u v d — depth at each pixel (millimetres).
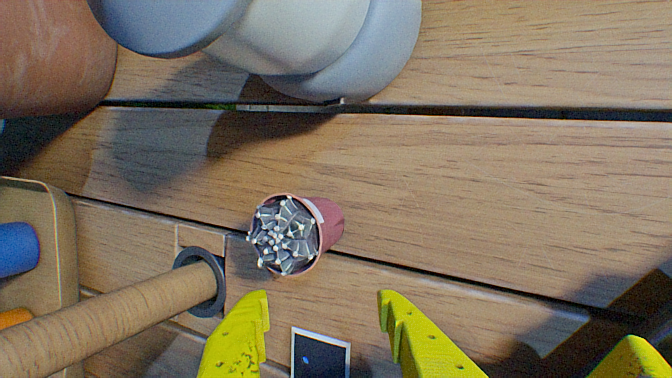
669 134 190
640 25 191
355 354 287
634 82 194
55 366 236
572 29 205
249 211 322
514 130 222
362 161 269
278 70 184
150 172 377
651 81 191
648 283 199
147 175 379
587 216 209
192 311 365
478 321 242
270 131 304
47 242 473
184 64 341
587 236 210
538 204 220
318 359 301
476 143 232
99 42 361
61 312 251
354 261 286
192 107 1284
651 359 127
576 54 205
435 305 254
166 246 377
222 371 81
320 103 283
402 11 204
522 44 216
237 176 324
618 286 206
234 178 326
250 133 313
